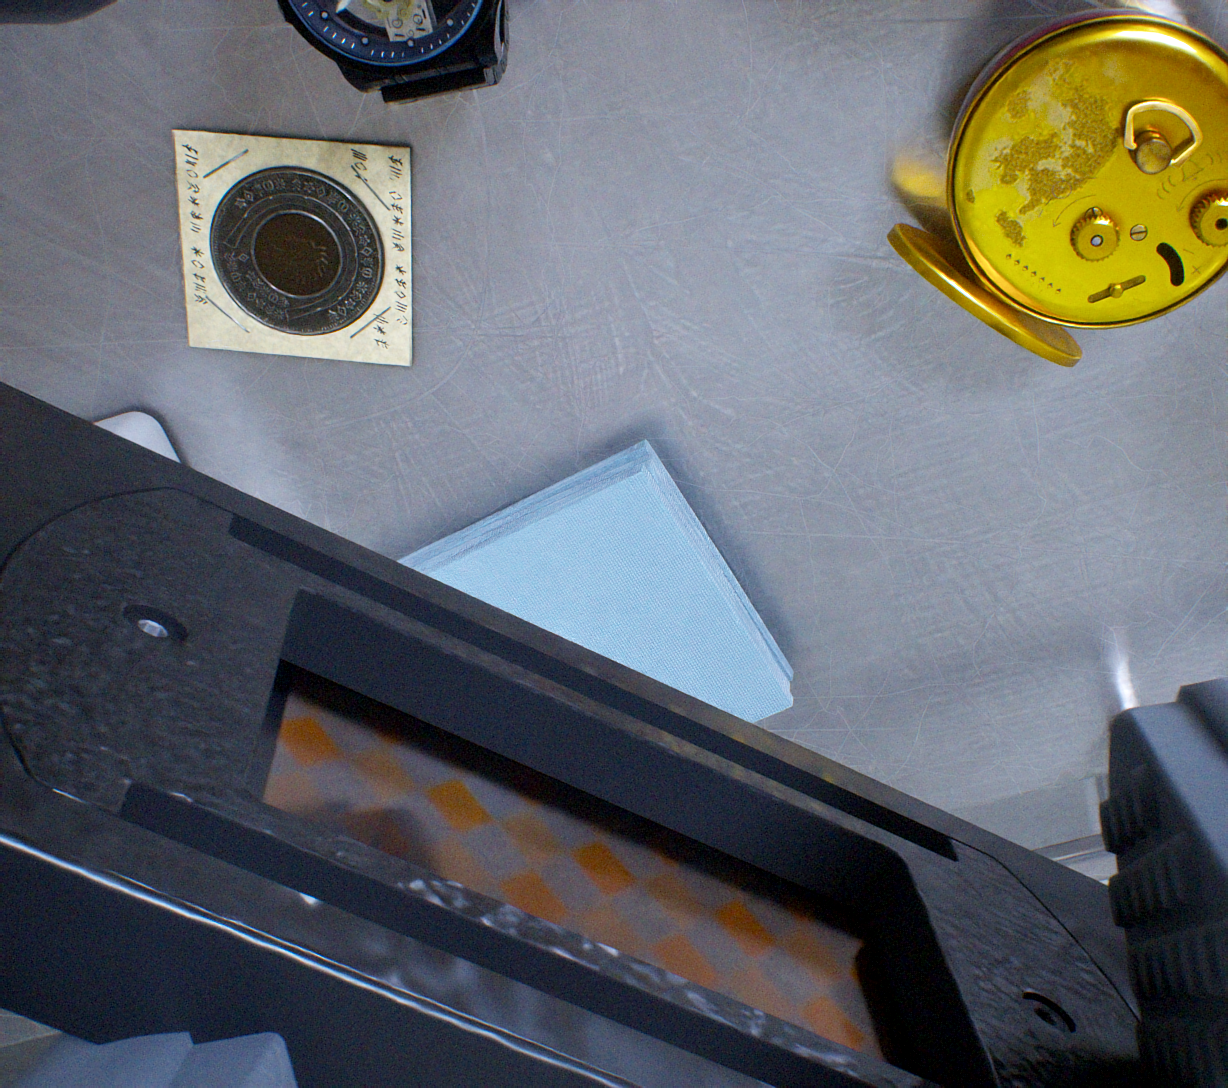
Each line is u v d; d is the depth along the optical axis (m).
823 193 0.403
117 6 0.401
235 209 0.418
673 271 0.415
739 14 0.387
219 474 0.453
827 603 0.451
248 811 0.079
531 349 0.428
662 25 0.390
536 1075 0.074
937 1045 0.098
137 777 0.077
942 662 0.455
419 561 0.449
